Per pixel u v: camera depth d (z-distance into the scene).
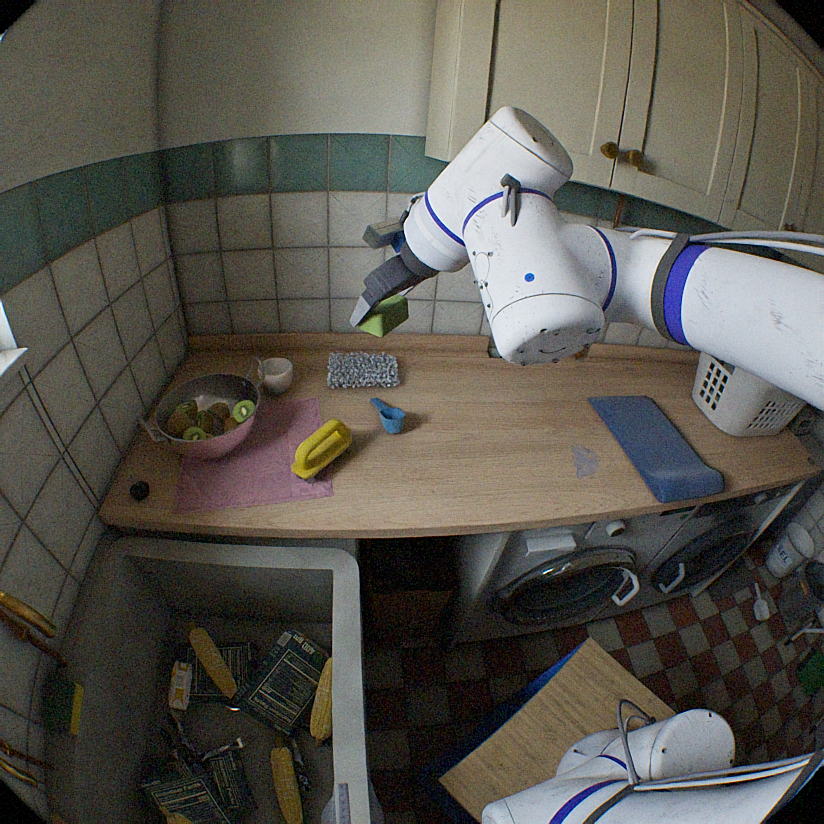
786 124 0.476
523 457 0.842
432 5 0.600
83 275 0.562
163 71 0.614
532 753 0.497
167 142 0.738
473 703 1.117
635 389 1.105
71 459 0.553
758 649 1.120
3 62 0.145
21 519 0.403
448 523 0.694
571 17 0.423
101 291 0.630
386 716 1.071
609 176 0.616
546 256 0.290
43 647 0.357
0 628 0.293
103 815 0.238
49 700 0.319
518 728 0.539
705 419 1.007
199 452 0.707
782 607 1.240
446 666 1.230
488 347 1.218
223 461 0.768
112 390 0.697
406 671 1.209
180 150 0.759
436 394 1.007
